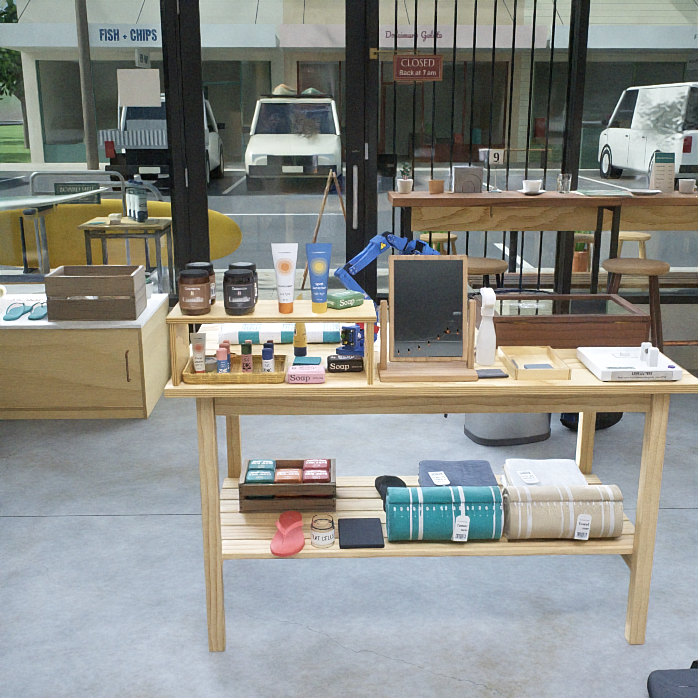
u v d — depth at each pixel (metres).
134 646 2.311
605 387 2.091
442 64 4.188
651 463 2.179
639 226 4.510
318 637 2.351
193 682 2.165
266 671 2.208
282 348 2.408
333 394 2.075
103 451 3.640
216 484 2.161
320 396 2.119
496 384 2.090
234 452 2.726
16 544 2.856
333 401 2.123
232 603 2.514
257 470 2.558
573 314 2.405
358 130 4.411
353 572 2.684
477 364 2.256
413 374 2.107
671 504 3.151
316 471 2.551
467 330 2.144
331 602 2.519
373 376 2.081
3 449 3.660
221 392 2.066
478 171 4.359
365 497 2.600
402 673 2.200
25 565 2.723
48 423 3.967
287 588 2.593
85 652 2.285
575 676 2.189
